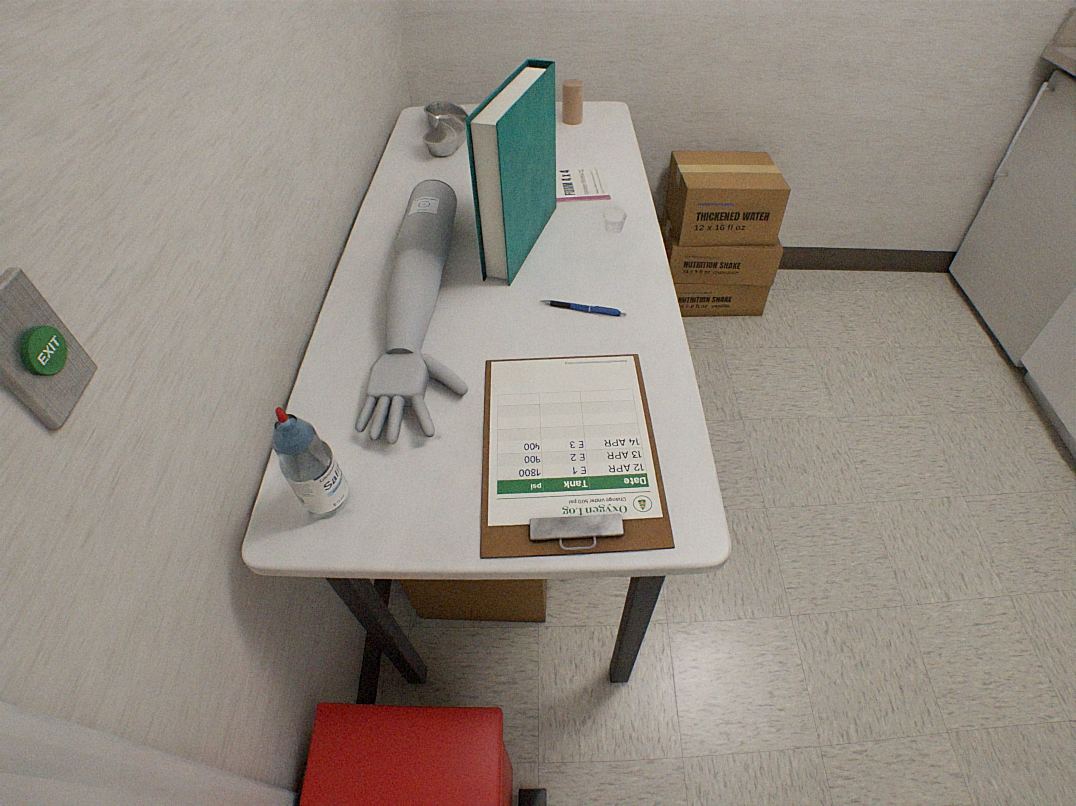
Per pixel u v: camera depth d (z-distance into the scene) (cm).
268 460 85.3
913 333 203.8
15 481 40.9
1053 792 109.9
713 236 184.1
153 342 58.6
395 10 154.5
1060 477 162.0
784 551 150.1
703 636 136.1
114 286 52.4
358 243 111.7
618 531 70.5
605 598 143.0
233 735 69.6
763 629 136.7
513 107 84.1
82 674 46.2
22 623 40.7
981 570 143.8
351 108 121.8
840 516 156.3
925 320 208.4
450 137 140.4
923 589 141.3
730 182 173.5
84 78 47.3
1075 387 158.3
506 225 93.4
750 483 164.0
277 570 68.9
